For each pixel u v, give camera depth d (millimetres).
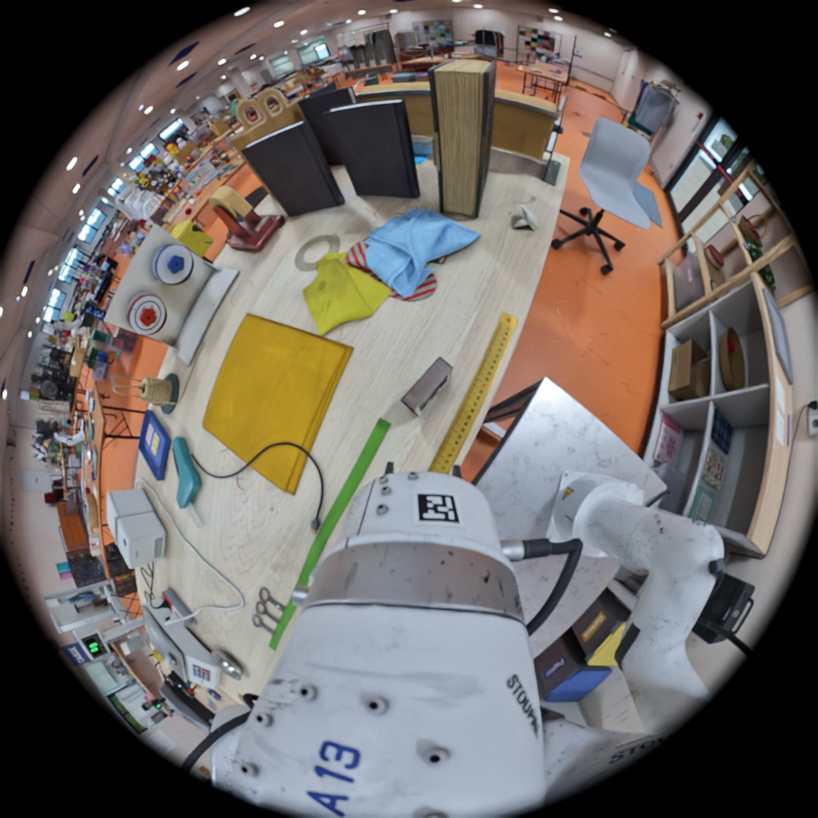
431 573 51
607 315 1134
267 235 432
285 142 239
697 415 676
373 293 374
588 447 342
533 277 338
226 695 300
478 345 339
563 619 294
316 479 350
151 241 259
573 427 352
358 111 203
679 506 707
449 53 973
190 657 260
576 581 306
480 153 224
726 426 469
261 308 414
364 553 59
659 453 875
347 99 243
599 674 412
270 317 406
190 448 405
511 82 1860
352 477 341
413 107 291
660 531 128
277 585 336
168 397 420
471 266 357
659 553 116
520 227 354
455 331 346
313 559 333
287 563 339
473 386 331
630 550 157
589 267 1187
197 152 1313
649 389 1031
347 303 374
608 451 334
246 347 400
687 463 765
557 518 317
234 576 351
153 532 351
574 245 1222
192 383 426
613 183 749
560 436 354
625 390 1066
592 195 738
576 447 346
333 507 340
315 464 347
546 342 1183
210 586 358
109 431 1914
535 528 340
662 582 95
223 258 474
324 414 359
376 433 344
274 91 186
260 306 415
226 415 389
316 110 273
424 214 366
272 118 248
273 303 410
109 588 1701
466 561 56
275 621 318
